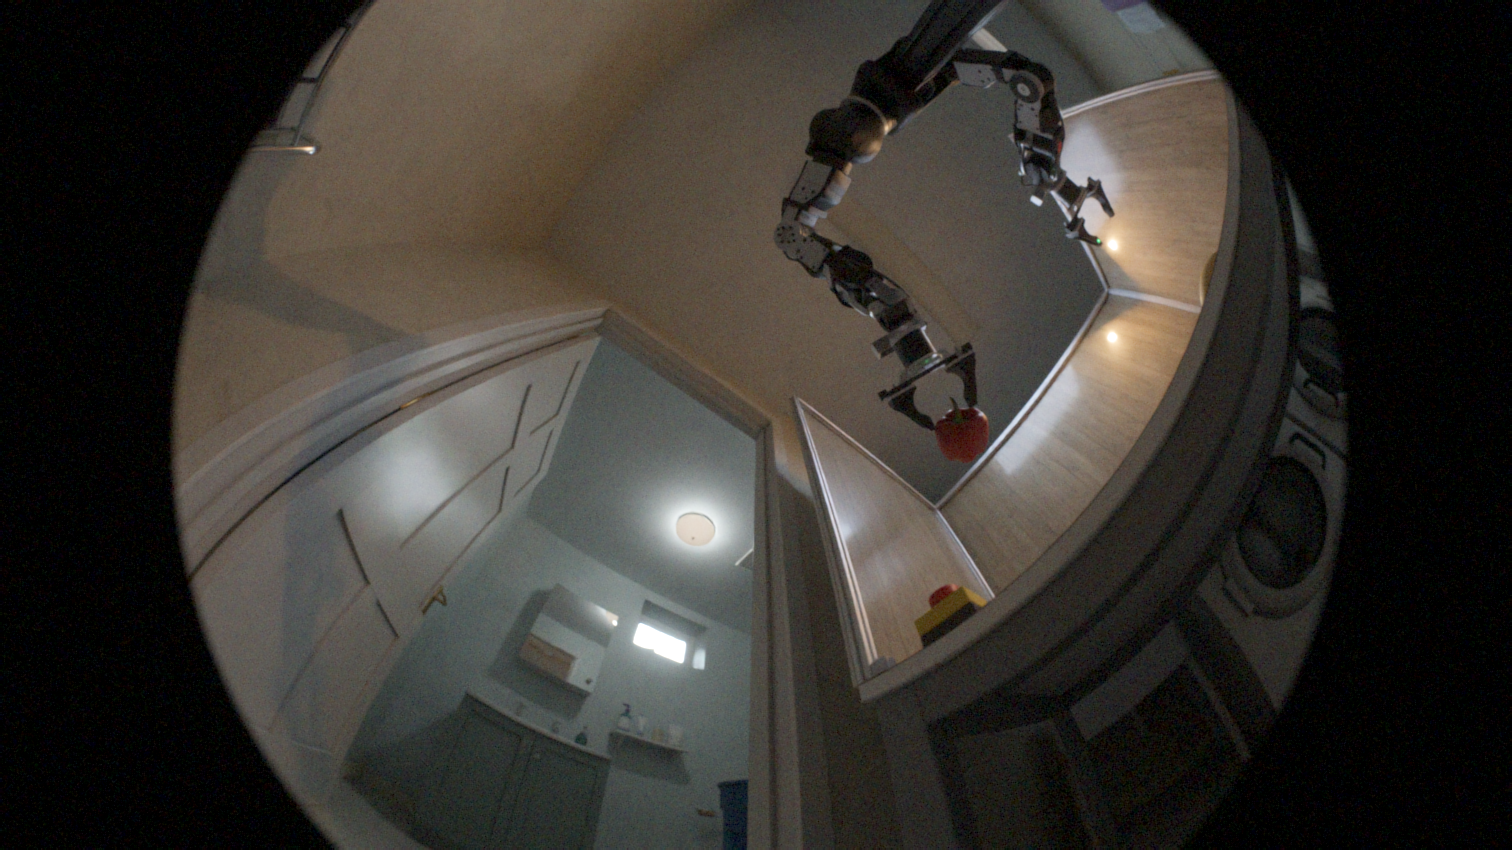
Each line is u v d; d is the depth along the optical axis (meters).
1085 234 0.358
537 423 1.228
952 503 1.240
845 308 1.588
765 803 0.297
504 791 0.532
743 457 1.955
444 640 1.089
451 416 0.585
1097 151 0.380
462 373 0.606
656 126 1.147
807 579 0.763
